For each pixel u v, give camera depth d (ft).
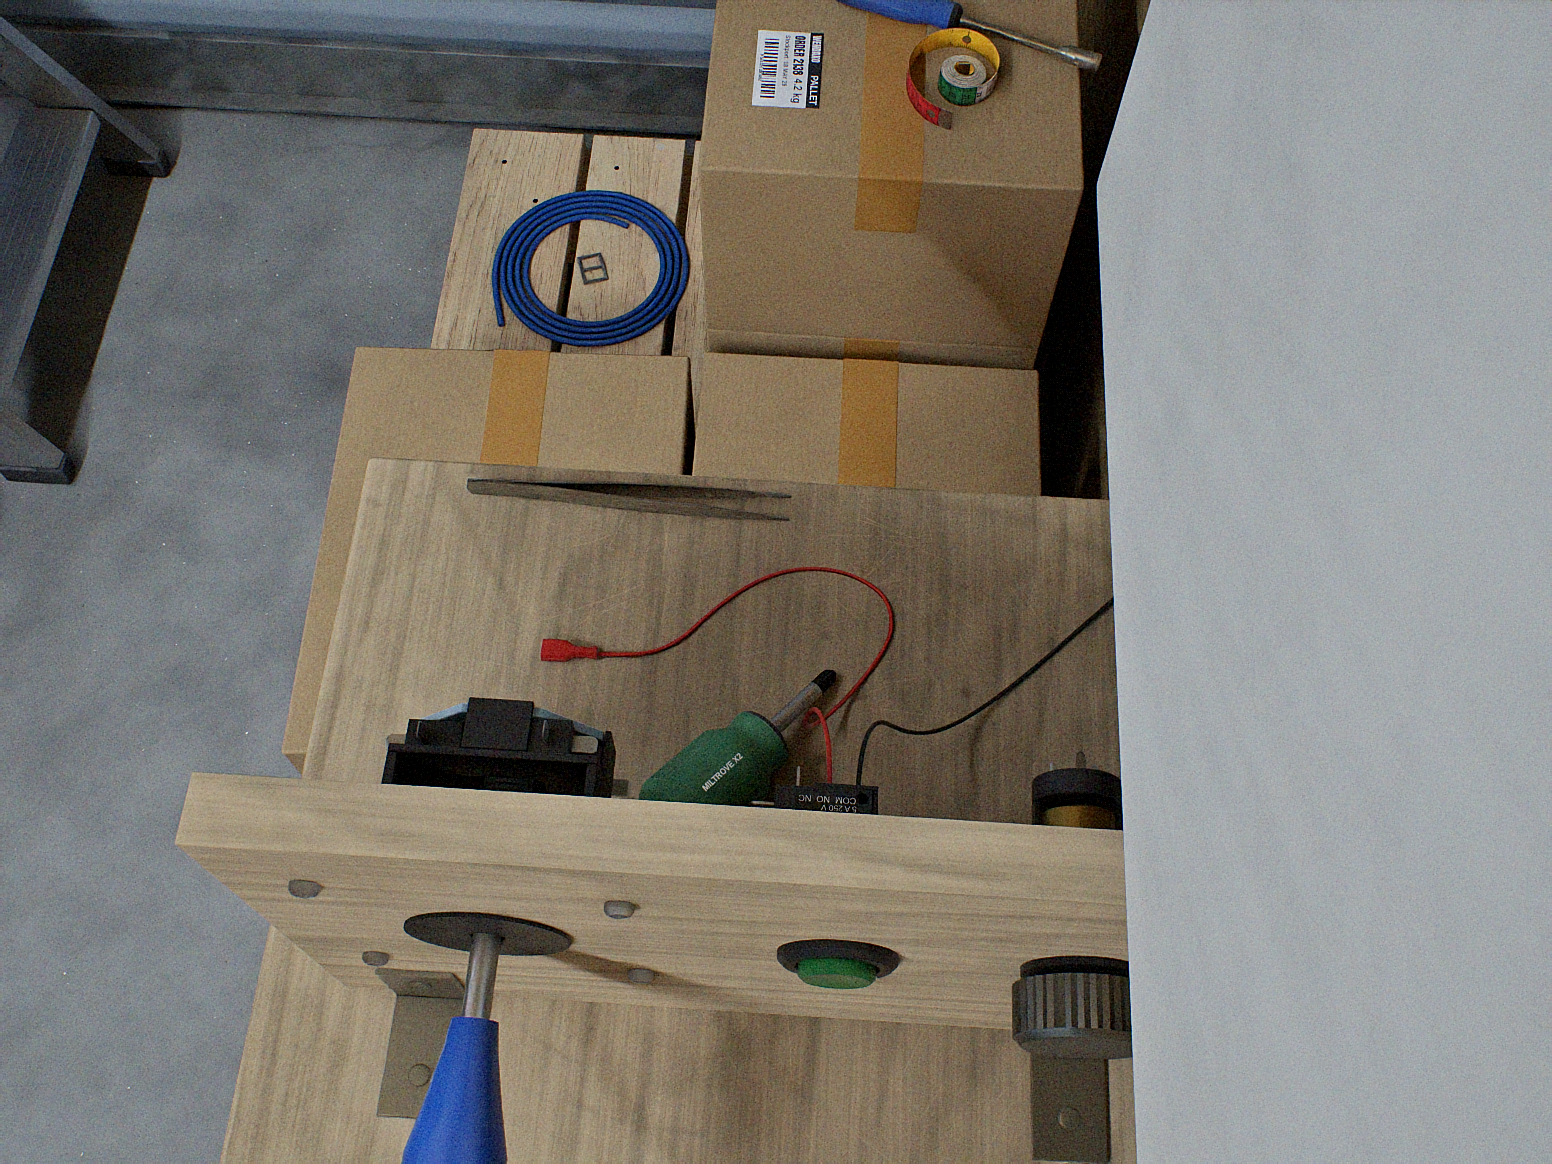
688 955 1.413
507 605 1.865
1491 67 0.543
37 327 5.533
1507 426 0.513
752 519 1.922
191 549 5.134
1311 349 0.722
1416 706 0.575
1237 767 0.801
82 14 5.657
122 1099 4.342
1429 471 0.576
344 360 5.482
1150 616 1.021
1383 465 0.622
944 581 1.886
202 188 5.830
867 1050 1.633
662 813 1.188
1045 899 1.161
